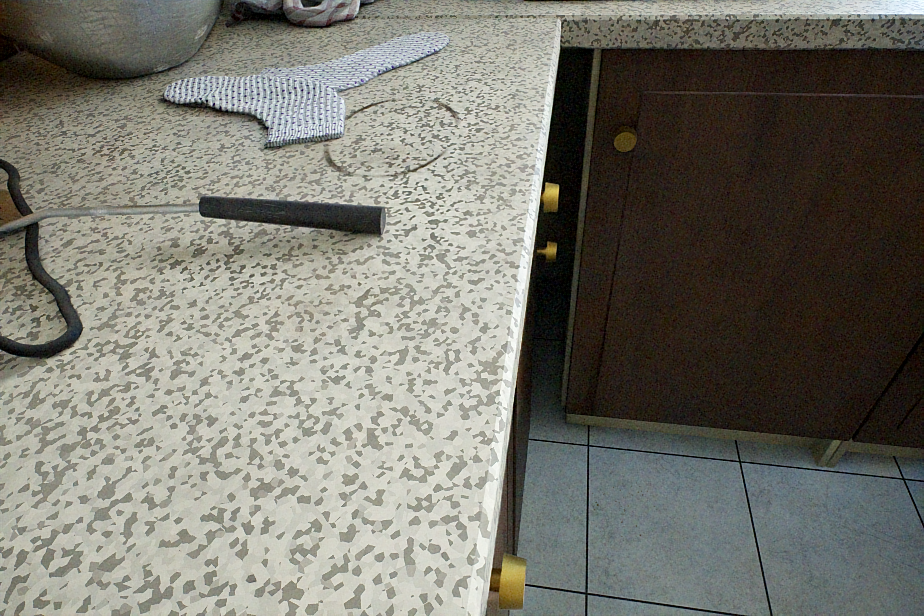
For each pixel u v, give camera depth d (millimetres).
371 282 333
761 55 687
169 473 246
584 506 1185
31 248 362
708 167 788
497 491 245
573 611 1038
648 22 665
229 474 244
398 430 257
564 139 1437
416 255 350
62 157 469
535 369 1462
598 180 832
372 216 357
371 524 225
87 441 260
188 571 215
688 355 1032
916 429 1067
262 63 607
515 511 778
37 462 253
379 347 295
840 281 877
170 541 224
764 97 715
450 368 282
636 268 922
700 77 715
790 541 1111
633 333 1017
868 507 1154
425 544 218
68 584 213
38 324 320
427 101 515
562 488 1217
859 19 630
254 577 212
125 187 428
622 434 1307
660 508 1173
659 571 1082
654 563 1093
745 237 852
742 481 1208
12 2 491
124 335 310
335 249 358
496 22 669
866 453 1242
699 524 1145
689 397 1107
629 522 1155
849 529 1123
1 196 423
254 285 336
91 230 388
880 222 802
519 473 809
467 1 737
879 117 710
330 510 230
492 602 480
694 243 873
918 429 1066
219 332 309
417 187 408
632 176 815
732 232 850
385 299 322
